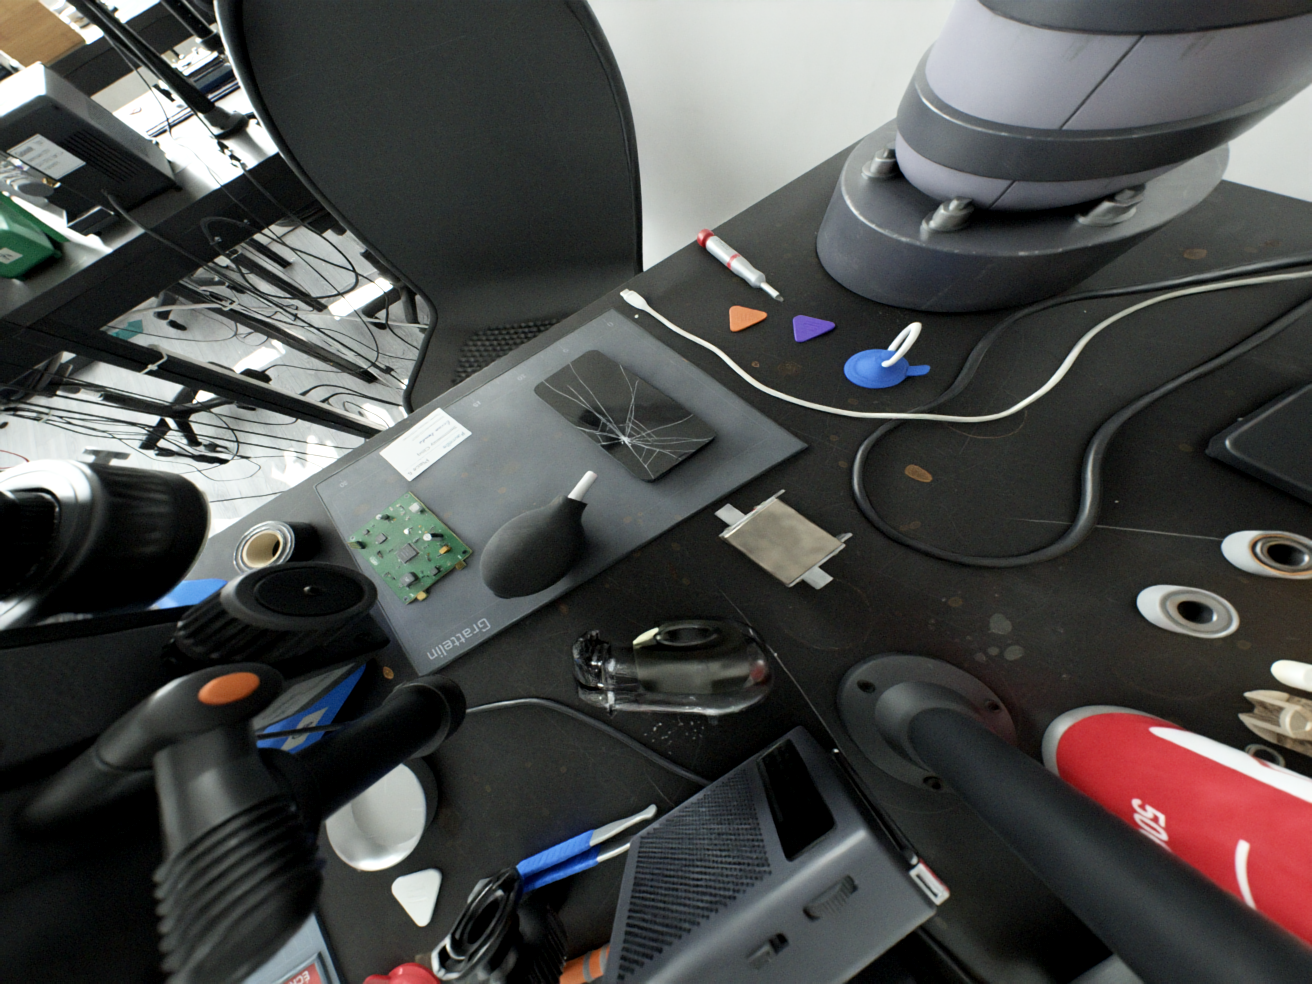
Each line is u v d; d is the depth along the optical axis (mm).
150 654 89
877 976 118
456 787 178
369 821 179
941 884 93
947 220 171
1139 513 162
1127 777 117
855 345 214
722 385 219
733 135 507
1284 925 83
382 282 1494
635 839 146
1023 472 176
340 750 105
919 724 133
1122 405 177
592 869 158
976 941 130
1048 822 86
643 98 566
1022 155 139
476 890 158
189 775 60
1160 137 125
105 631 88
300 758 99
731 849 116
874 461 191
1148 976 63
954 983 128
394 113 365
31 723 68
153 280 483
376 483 245
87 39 803
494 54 322
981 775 104
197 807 56
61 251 468
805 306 229
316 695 130
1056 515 167
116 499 109
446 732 135
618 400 220
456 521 224
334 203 434
